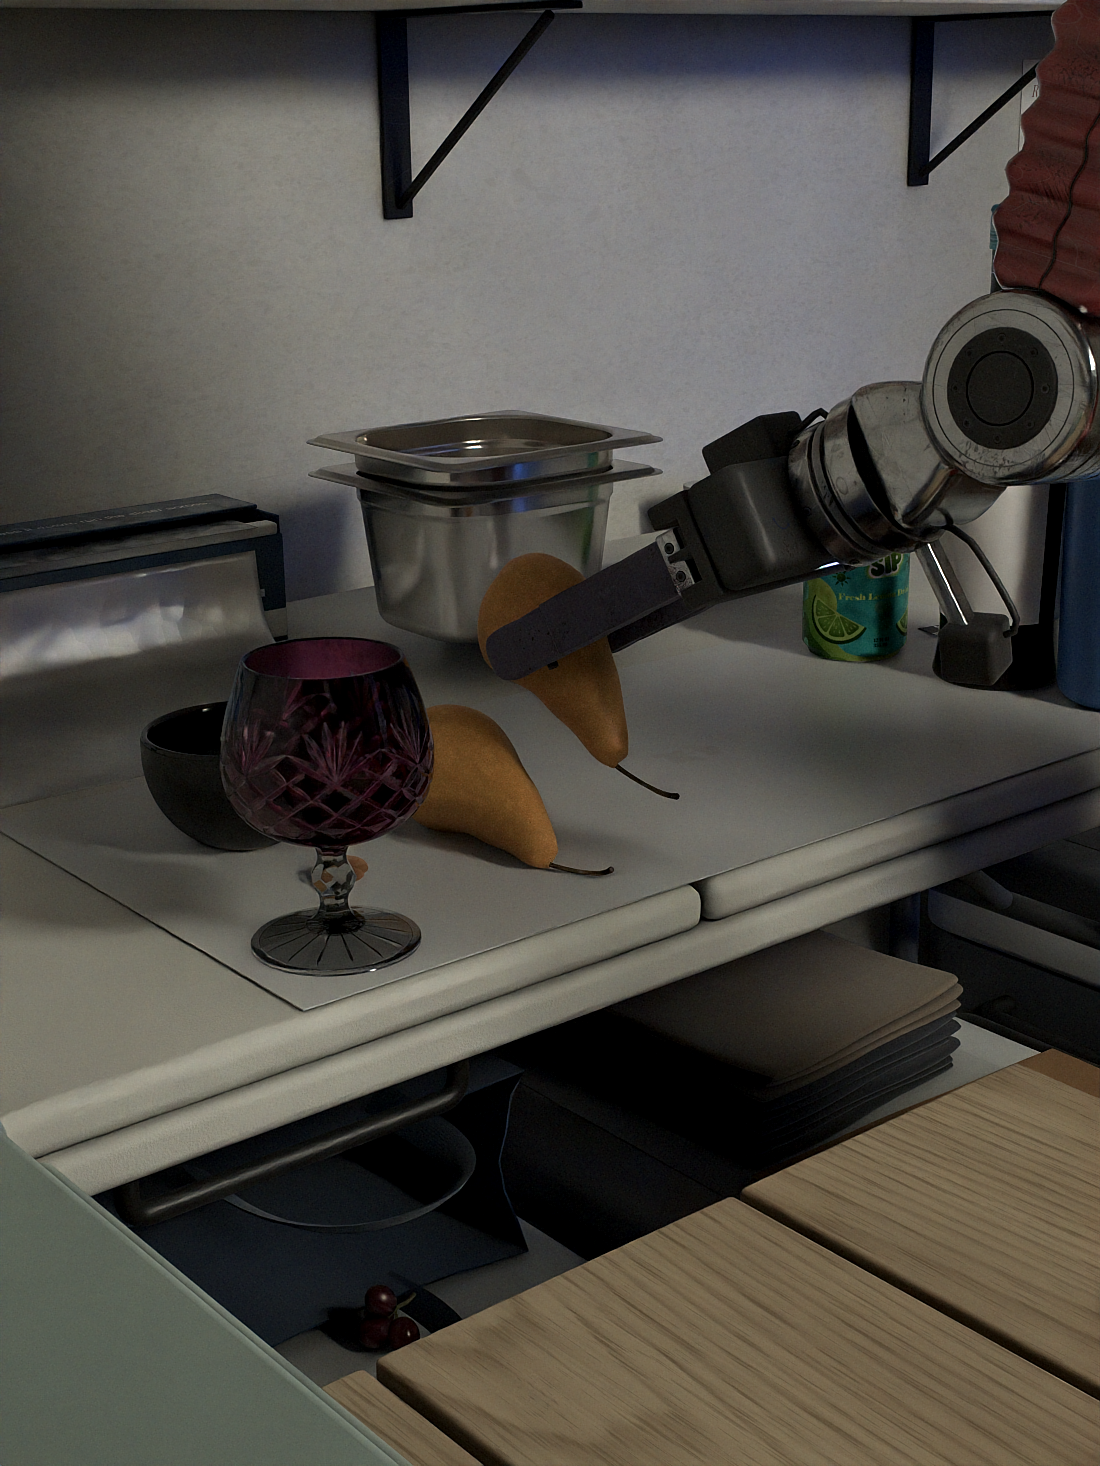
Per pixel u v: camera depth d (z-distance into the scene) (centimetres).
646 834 101.9
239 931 91.0
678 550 87.9
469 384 162.8
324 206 151.0
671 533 88.0
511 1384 55.9
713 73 171.5
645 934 93.7
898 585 130.3
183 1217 130.5
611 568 90.5
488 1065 124.6
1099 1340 57.4
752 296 179.9
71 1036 81.5
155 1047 80.4
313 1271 124.7
